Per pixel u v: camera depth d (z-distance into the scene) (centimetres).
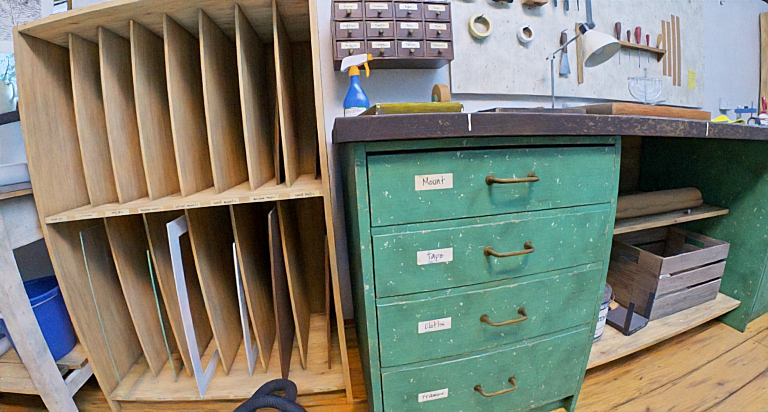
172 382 94.8
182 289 82.7
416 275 63.0
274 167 124.8
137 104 77.3
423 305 64.9
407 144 57.1
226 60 98.1
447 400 72.4
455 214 61.3
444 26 108.6
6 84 102.2
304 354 104.7
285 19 91.8
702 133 64.1
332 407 96.5
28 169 71.9
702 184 115.7
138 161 92.4
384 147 56.6
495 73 128.9
